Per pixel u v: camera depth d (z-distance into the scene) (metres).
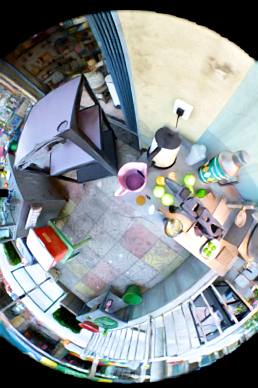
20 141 0.445
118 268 1.366
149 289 1.274
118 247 1.375
